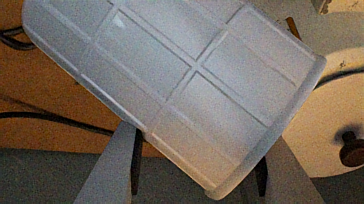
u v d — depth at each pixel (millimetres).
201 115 188
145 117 199
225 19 192
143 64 190
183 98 188
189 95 187
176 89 187
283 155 194
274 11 484
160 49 188
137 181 194
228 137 187
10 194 641
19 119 627
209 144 189
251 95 185
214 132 188
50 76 586
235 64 186
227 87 184
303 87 187
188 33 188
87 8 191
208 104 186
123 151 196
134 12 188
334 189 802
